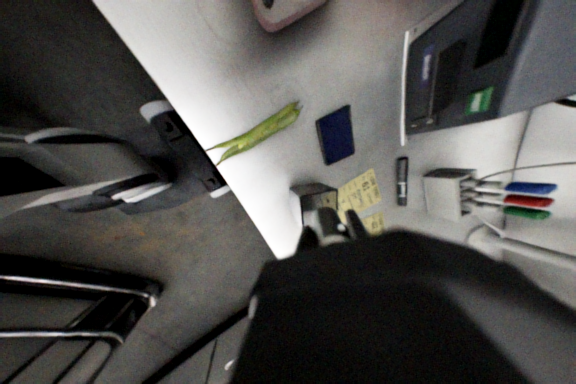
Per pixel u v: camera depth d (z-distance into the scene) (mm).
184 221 1166
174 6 202
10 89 834
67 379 866
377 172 346
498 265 52
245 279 1504
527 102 219
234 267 1423
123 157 454
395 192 378
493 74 220
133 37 203
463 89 241
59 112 871
